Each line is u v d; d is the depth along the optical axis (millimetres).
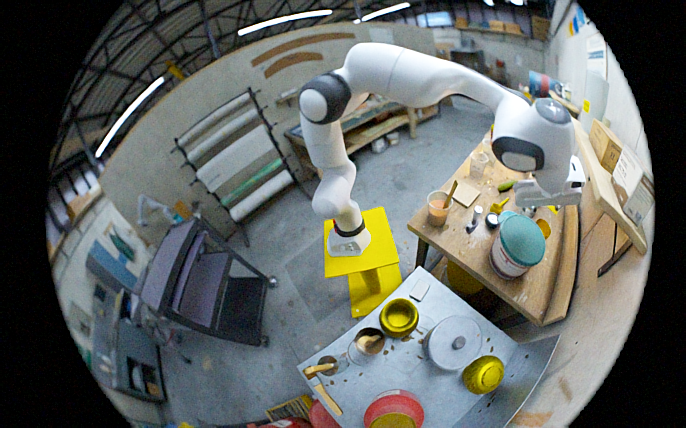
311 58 1820
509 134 194
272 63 1586
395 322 488
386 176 2304
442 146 2496
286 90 1904
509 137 195
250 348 1141
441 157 2305
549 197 210
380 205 1977
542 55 1272
